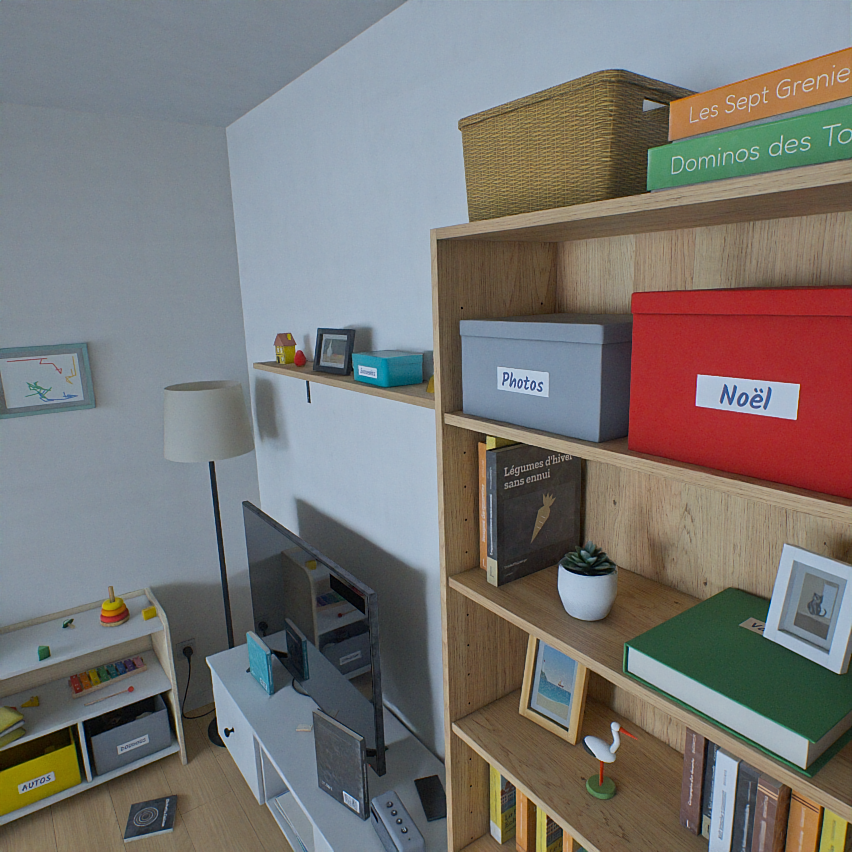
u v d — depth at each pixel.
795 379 0.628
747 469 0.683
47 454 2.374
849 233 0.791
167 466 2.635
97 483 2.490
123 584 2.609
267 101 2.196
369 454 1.975
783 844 0.838
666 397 0.751
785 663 0.788
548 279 1.185
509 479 1.086
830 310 0.591
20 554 2.375
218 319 2.660
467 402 1.067
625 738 1.166
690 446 0.735
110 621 2.387
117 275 2.414
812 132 0.598
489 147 0.944
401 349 1.734
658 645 0.837
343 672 1.831
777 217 0.840
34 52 1.716
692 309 0.704
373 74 1.645
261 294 2.510
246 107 2.286
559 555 1.195
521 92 1.240
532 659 1.220
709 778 0.929
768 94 0.633
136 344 2.492
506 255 1.116
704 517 1.018
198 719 2.796
